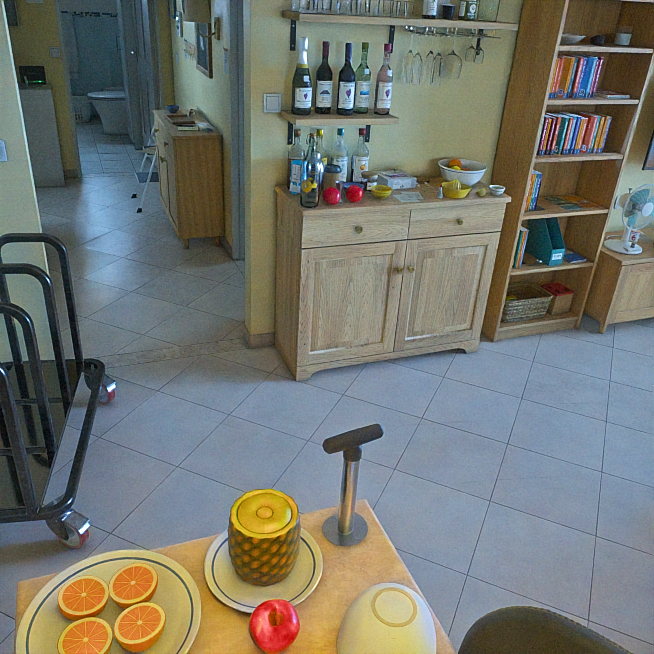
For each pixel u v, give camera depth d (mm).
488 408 3104
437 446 2824
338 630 990
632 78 3274
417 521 2422
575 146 3316
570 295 3828
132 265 4343
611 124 3438
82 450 2385
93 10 7916
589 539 2393
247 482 2554
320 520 1189
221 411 2957
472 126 3325
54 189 5692
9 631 1928
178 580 1034
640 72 3224
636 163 3855
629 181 3903
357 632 907
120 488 2483
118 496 2445
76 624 923
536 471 2715
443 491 2574
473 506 2509
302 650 957
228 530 1022
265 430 2852
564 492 2611
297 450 2745
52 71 5556
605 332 3881
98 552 2207
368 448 2784
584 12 3222
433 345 3438
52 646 931
